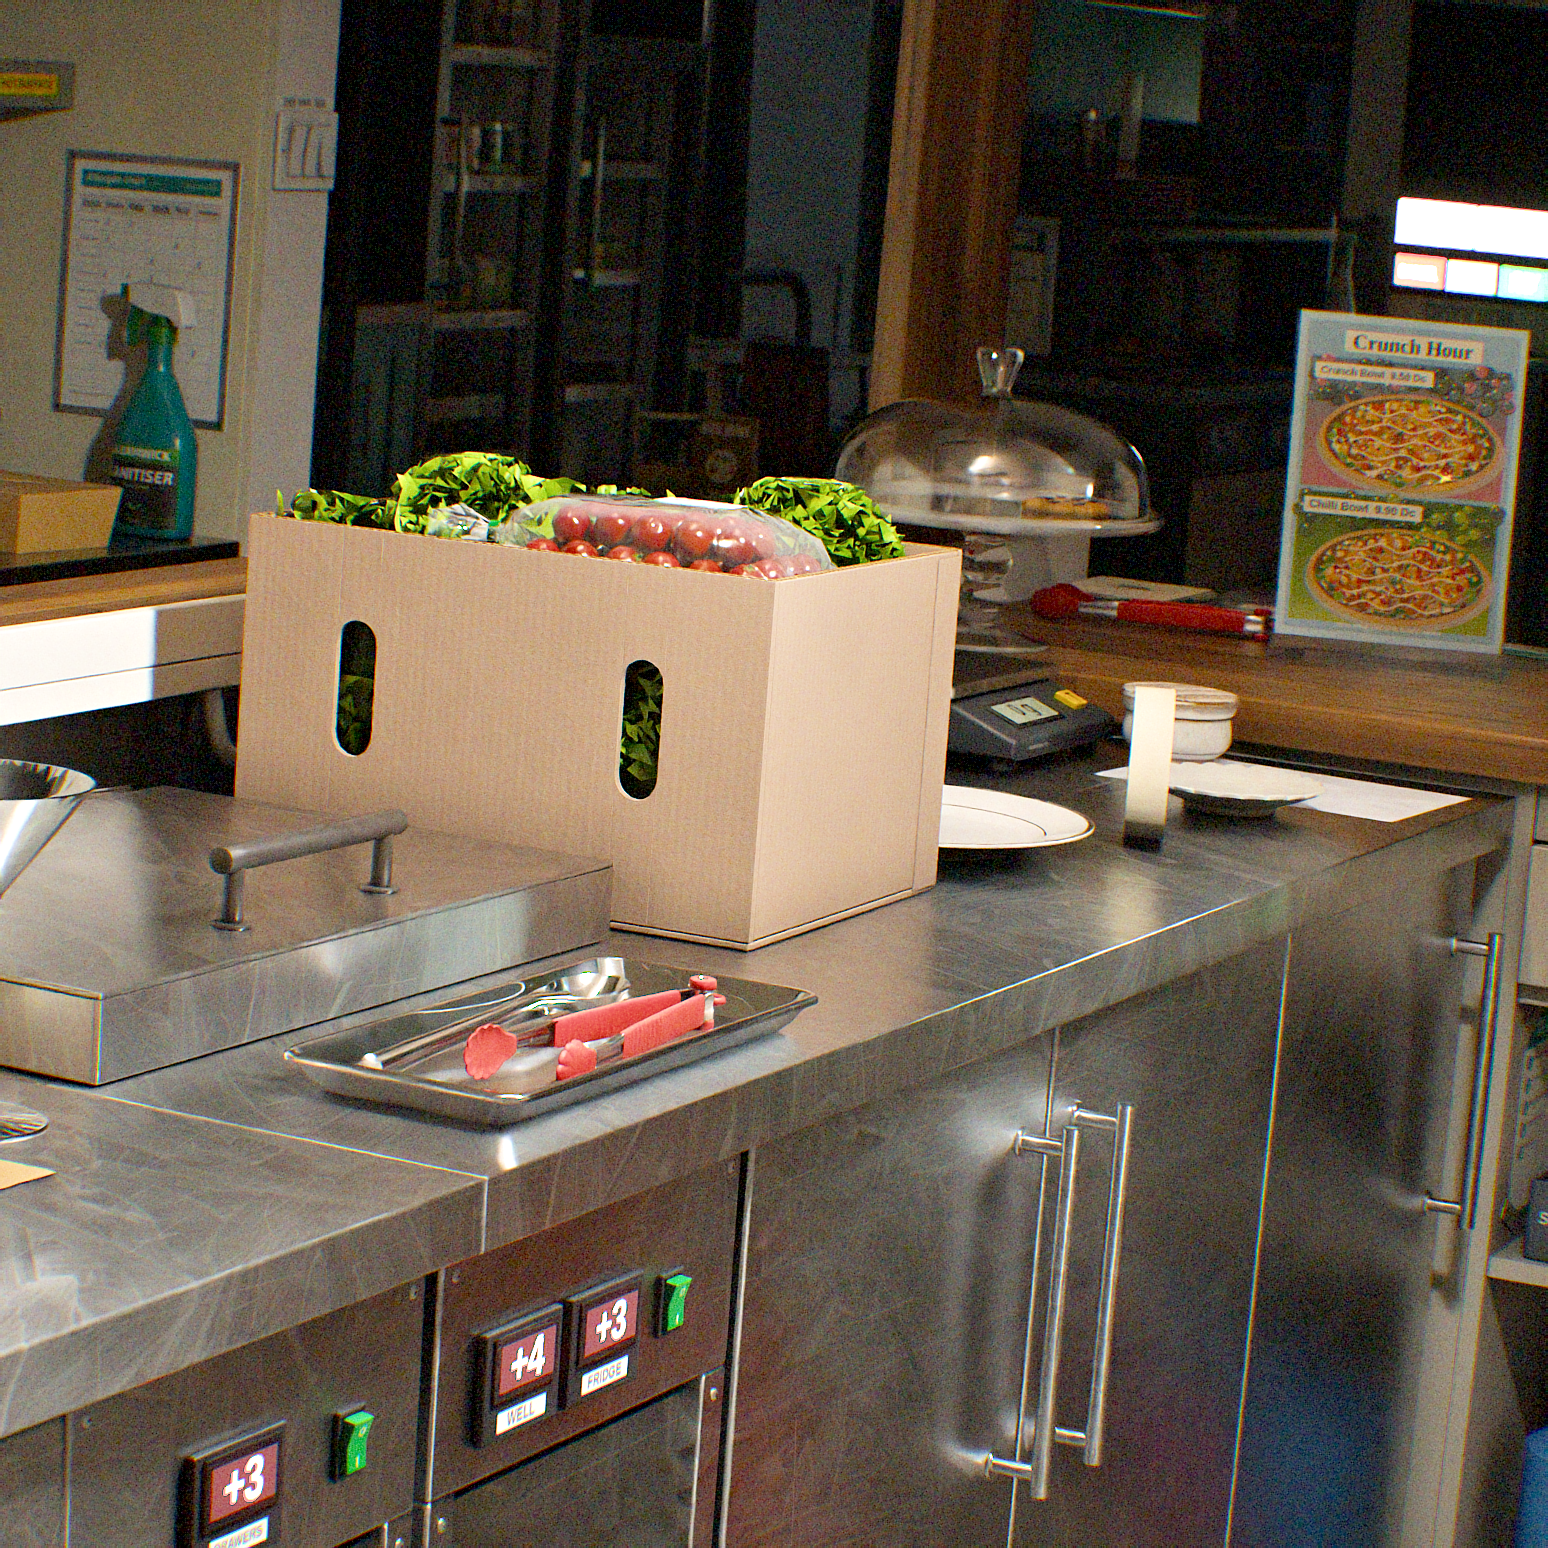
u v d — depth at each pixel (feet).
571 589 9.451
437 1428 7.512
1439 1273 12.554
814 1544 8.918
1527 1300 12.931
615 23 32.291
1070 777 11.976
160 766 10.218
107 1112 7.603
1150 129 29.642
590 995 8.679
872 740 9.797
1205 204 30.363
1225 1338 10.927
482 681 9.568
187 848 9.130
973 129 14.527
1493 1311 12.627
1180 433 26.302
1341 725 12.453
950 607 10.081
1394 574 13.404
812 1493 8.875
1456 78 33.366
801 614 9.377
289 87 15.827
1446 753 12.319
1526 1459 12.744
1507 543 13.332
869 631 9.704
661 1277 8.166
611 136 33.868
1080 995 9.570
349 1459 7.223
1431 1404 12.605
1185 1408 10.744
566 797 9.510
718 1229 8.363
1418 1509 12.654
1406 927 11.740
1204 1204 10.654
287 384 16.094
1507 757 12.239
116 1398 6.627
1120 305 29.561
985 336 14.851
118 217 16.008
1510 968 12.366
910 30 14.179
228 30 15.726
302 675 9.762
